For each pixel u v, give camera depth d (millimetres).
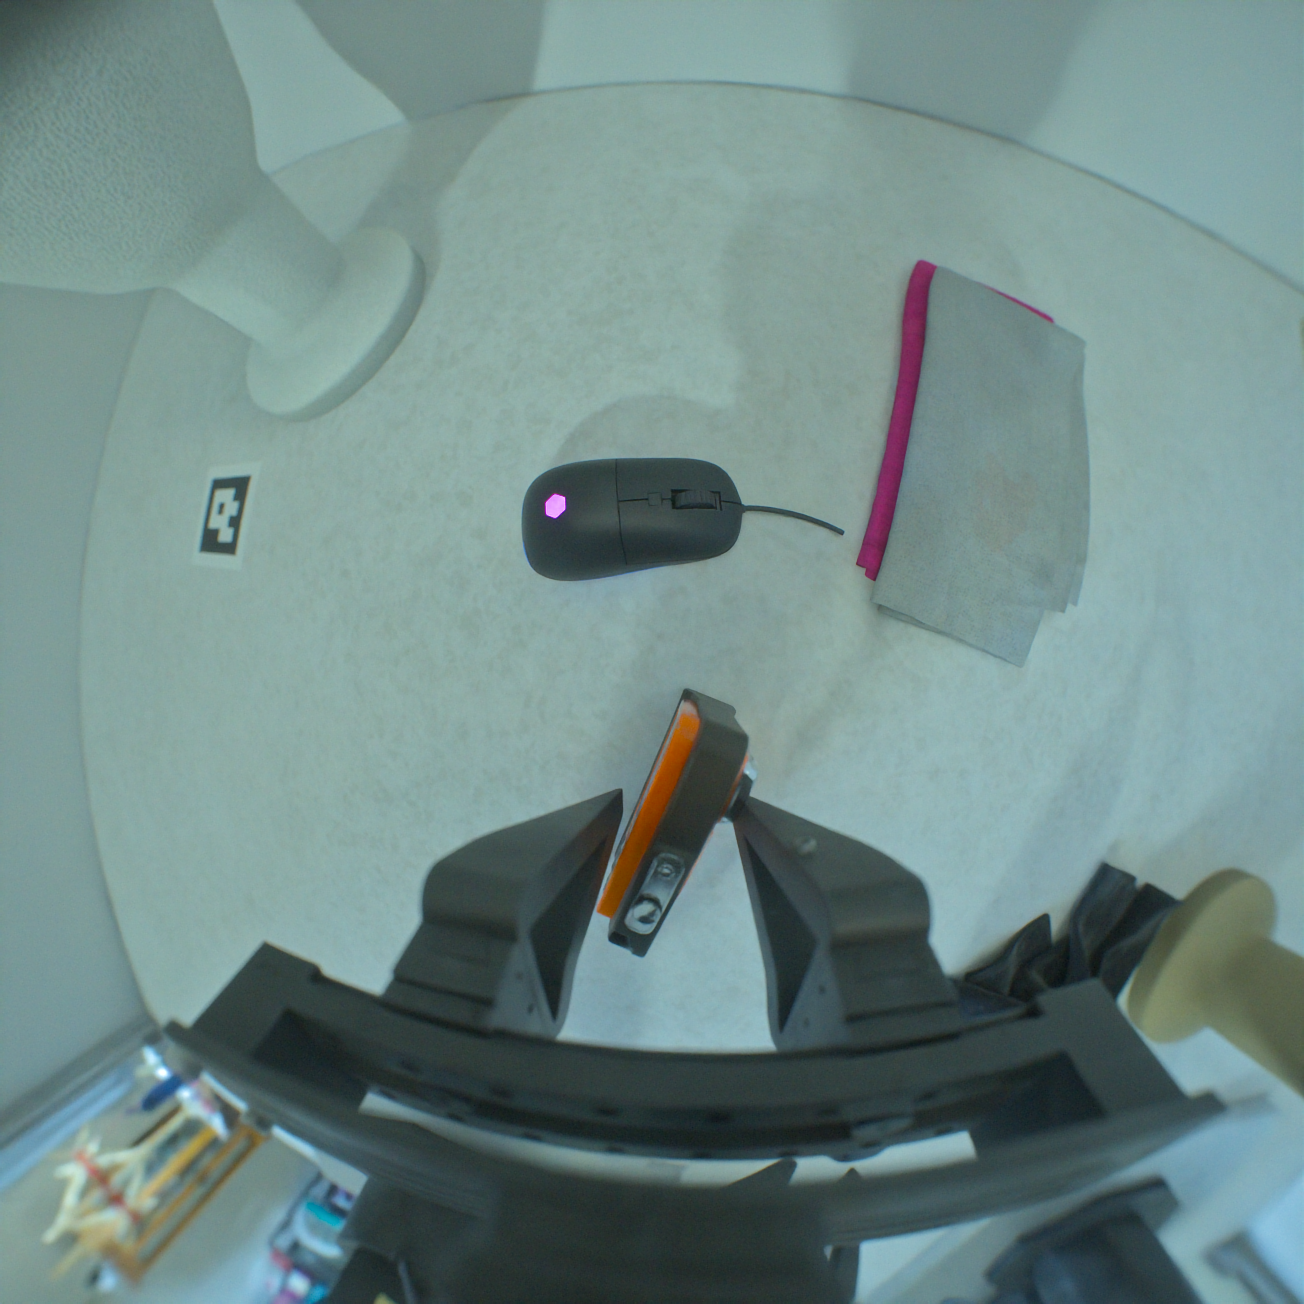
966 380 130
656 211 162
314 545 200
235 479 208
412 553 191
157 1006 298
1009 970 151
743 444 168
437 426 185
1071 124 96
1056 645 152
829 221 150
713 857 181
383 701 198
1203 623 133
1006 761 160
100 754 263
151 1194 696
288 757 212
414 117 172
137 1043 275
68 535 231
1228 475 121
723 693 176
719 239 159
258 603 209
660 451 173
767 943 91
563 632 183
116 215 53
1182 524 132
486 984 55
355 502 194
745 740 109
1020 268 135
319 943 222
